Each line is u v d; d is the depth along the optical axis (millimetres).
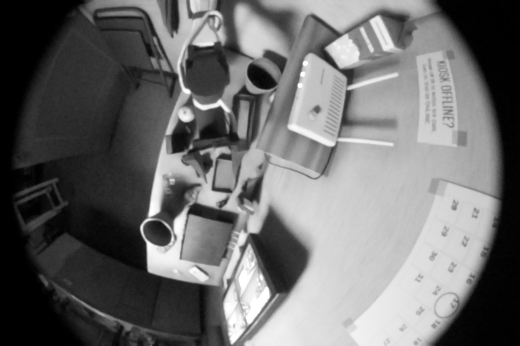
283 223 470
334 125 291
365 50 190
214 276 803
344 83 281
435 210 108
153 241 524
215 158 674
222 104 234
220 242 708
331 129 291
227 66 240
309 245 332
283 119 292
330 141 297
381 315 110
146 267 1359
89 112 611
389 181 198
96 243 1092
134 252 1285
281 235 457
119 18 267
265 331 314
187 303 1134
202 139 240
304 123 270
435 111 118
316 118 275
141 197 1232
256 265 388
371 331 104
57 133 357
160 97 1115
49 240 560
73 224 935
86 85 470
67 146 478
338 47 241
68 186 872
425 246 105
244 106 659
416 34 115
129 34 371
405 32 101
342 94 284
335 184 322
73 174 891
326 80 266
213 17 193
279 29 388
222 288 813
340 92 281
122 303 705
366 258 190
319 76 260
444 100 98
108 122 896
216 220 682
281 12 304
